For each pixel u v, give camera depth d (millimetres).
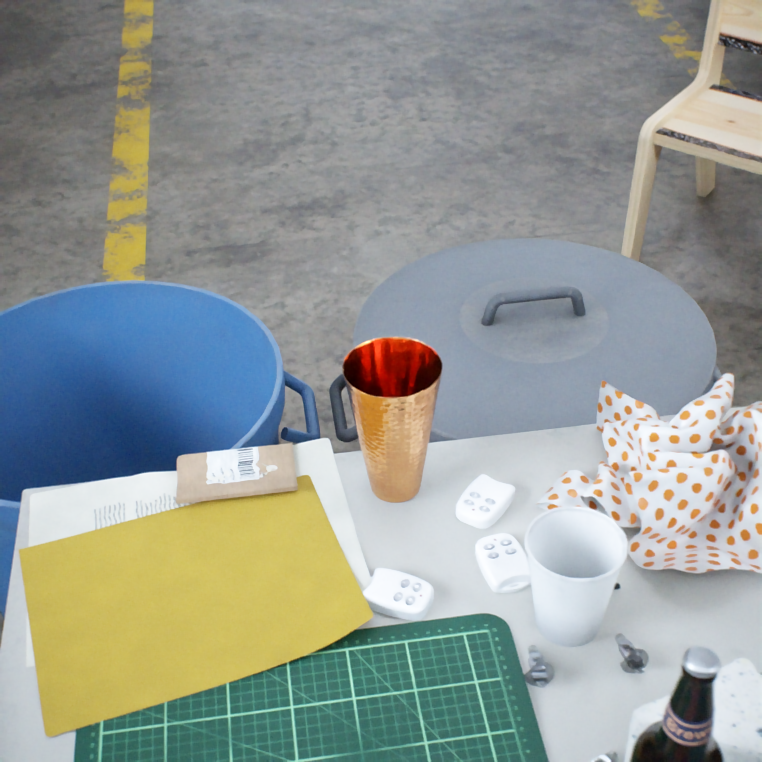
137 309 1739
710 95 2722
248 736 915
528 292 1547
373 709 933
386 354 1087
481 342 1537
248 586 1037
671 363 1516
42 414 1772
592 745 906
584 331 1551
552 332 1550
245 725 923
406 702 938
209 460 1160
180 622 1007
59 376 1762
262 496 1125
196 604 1023
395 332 1579
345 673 961
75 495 1132
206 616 1012
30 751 911
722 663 965
